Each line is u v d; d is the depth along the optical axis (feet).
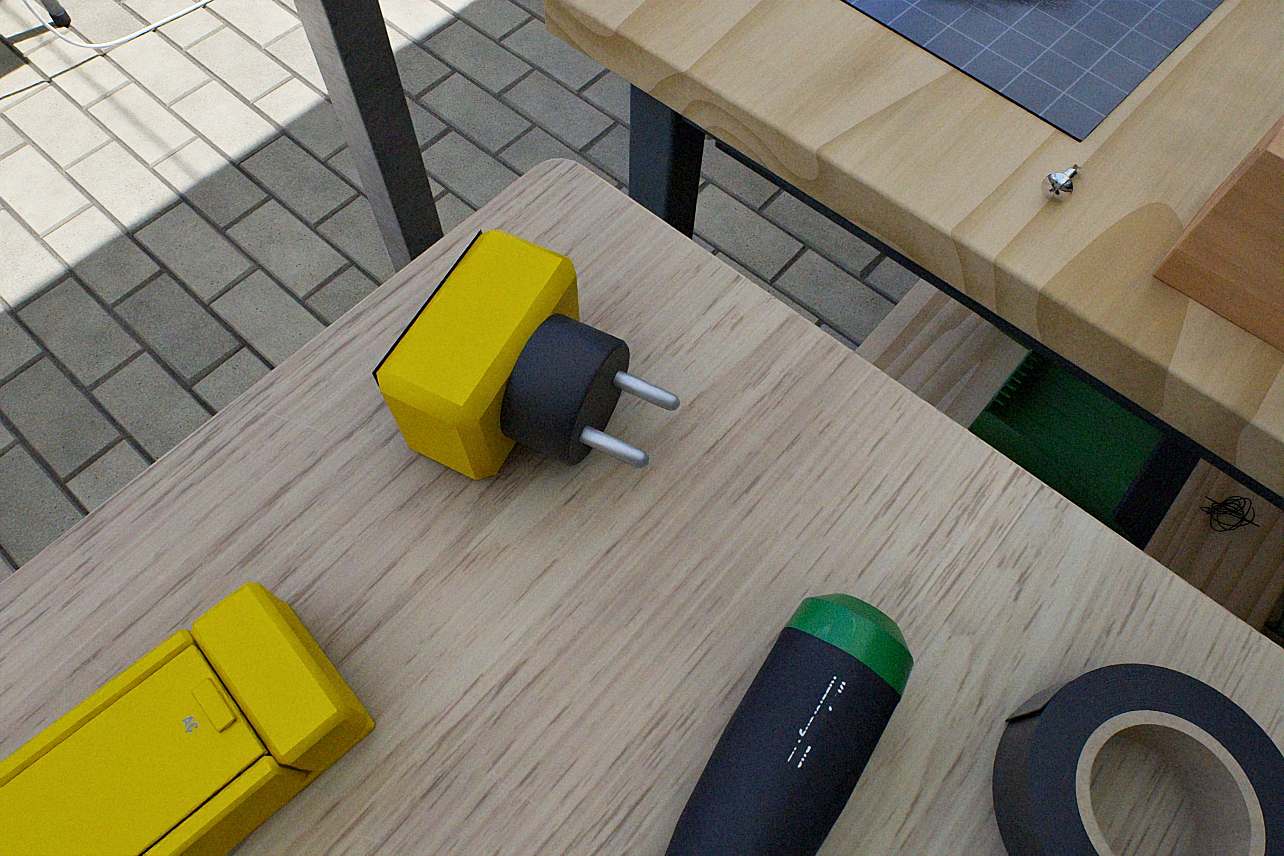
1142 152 1.060
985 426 2.974
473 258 0.717
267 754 0.593
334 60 1.452
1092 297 0.953
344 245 4.200
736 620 0.709
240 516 0.744
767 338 0.841
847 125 1.073
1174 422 0.955
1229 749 0.607
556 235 0.898
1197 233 0.896
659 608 0.712
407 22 4.988
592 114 4.655
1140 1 1.194
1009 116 1.086
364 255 4.173
